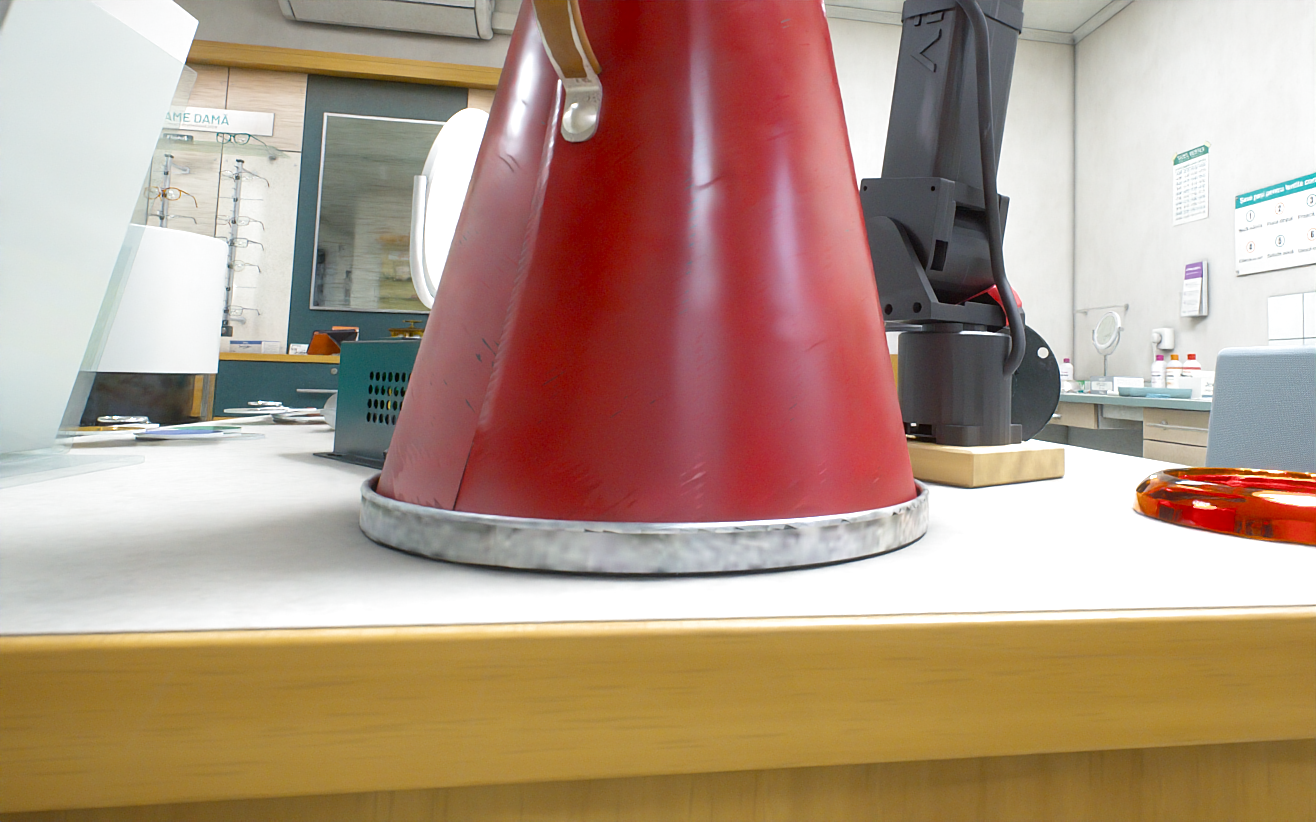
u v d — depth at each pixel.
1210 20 3.144
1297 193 2.677
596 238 0.220
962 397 0.405
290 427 0.605
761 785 0.179
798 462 0.214
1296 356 0.929
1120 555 0.235
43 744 0.138
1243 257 2.906
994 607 0.176
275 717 0.145
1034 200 4.053
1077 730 0.172
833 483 0.220
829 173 0.253
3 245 0.306
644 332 0.210
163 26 0.361
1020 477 0.399
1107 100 3.831
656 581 0.189
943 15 0.424
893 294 0.418
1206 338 3.090
